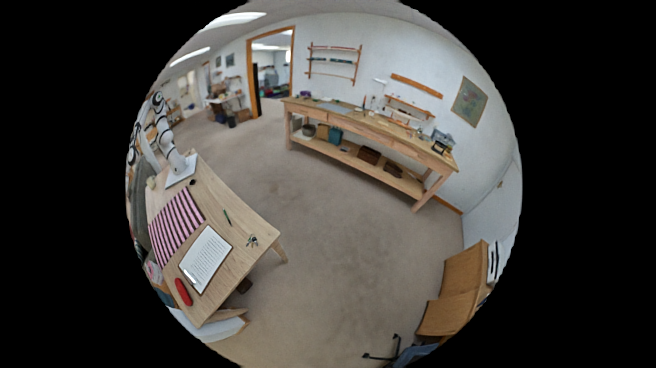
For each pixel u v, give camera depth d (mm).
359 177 2026
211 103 3206
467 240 1270
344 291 1006
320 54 1448
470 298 370
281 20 1115
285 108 1740
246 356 391
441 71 841
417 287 1004
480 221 1140
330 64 1505
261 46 3256
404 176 1712
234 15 454
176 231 470
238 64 2161
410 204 1771
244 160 2022
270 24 1221
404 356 291
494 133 741
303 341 655
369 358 473
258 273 1023
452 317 396
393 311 857
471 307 279
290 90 2103
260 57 4879
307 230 1386
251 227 597
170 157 610
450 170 1058
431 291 946
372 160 1738
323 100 1703
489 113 670
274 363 416
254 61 4789
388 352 526
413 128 1472
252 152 2182
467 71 581
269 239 573
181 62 1202
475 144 1050
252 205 1499
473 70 492
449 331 267
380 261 1216
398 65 1104
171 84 2010
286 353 538
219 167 1858
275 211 1490
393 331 704
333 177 1963
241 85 2593
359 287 1035
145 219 433
